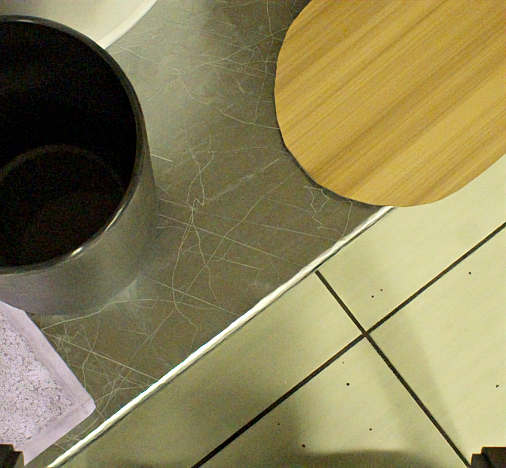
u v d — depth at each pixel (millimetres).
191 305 459
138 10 467
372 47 465
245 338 1305
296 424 1295
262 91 471
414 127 462
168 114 468
